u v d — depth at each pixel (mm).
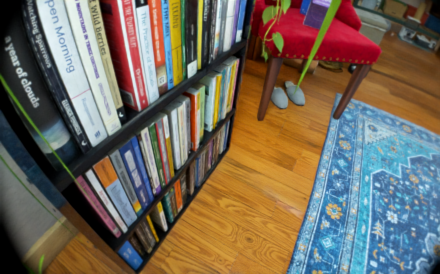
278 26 894
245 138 1047
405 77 1866
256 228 737
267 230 736
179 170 576
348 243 717
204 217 745
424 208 843
